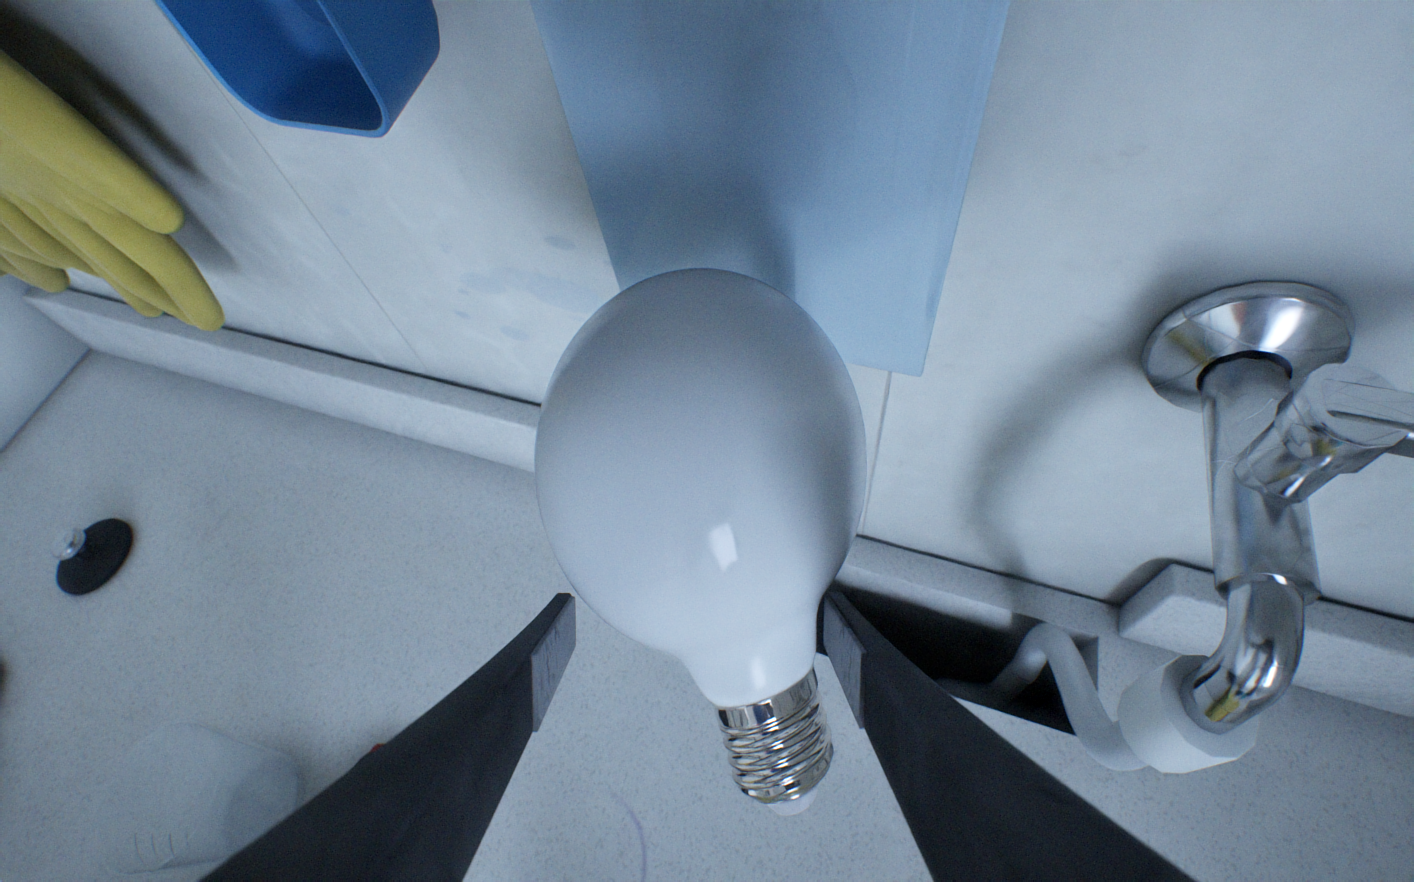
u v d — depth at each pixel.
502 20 0.195
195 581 0.432
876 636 0.122
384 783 0.073
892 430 0.295
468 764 0.083
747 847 0.319
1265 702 0.161
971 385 0.254
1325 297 0.176
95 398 0.527
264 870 0.059
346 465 0.463
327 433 0.479
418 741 0.082
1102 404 0.239
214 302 0.340
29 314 0.514
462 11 0.197
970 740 0.084
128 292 0.346
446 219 0.281
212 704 0.389
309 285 0.371
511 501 0.431
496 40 0.201
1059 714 0.475
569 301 0.299
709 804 0.331
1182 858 0.296
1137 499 0.276
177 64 0.259
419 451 0.461
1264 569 0.160
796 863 0.314
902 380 0.265
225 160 0.300
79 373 0.543
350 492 0.451
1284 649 0.157
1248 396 0.182
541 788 0.344
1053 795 0.072
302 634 0.404
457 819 0.079
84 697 0.402
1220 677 0.167
